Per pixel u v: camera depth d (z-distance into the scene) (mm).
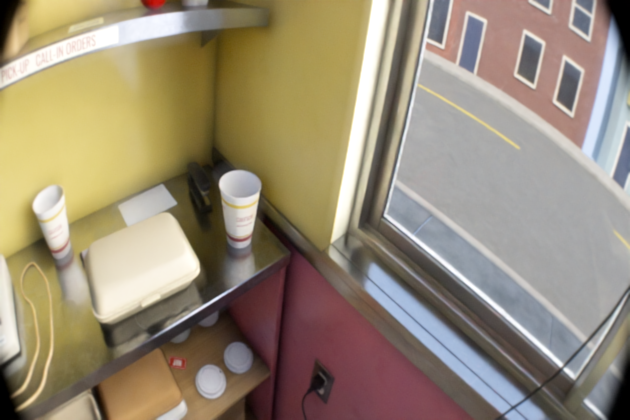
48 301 439
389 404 626
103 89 574
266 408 1054
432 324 522
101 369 401
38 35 368
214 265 636
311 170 629
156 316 511
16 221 466
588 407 326
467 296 533
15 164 429
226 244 688
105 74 563
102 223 640
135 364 683
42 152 488
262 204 773
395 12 468
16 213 461
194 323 552
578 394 341
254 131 739
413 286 583
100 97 575
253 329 931
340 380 734
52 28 405
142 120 694
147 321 498
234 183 688
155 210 717
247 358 924
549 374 413
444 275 563
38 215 447
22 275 443
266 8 567
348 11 470
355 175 606
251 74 696
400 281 591
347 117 531
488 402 408
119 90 610
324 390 792
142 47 613
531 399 406
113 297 444
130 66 609
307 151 624
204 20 479
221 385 833
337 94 534
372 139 574
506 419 384
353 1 458
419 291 575
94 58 524
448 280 558
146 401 623
